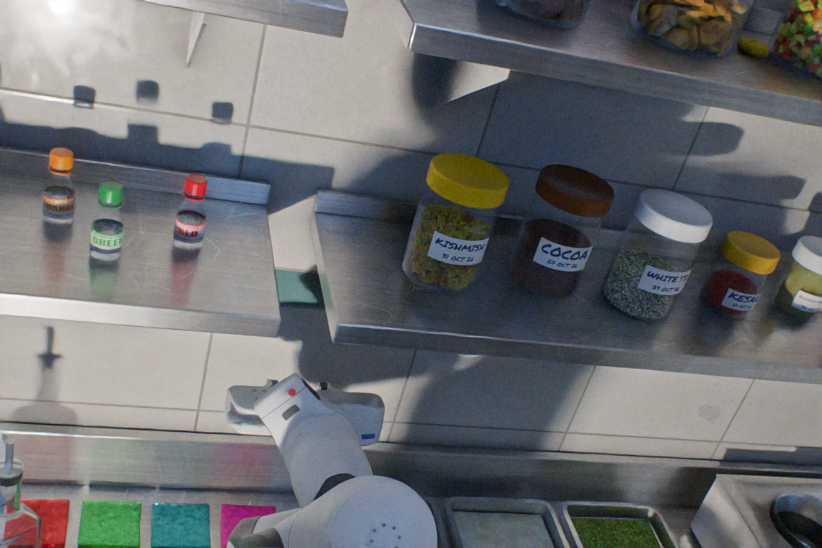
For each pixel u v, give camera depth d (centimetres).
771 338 125.4
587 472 160.1
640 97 124.5
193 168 117.4
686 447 164.9
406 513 74.0
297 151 119.0
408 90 117.4
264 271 107.7
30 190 109.6
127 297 97.1
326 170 121.2
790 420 166.4
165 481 142.2
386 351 139.7
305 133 117.8
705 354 117.4
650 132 127.8
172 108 112.6
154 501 140.4
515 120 122.7
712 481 168.0
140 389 134.6
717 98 96.5
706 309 127.7
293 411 108.8
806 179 137.5
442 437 151.8
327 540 73.9
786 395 162.6
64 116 110.6
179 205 115.3
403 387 144.2
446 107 119.7
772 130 131.6
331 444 102.4
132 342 129.9
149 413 137.3
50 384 131.0
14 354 127.2
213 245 109.6
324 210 122.8
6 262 96.8
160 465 140.3
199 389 136.7
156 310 97.1
